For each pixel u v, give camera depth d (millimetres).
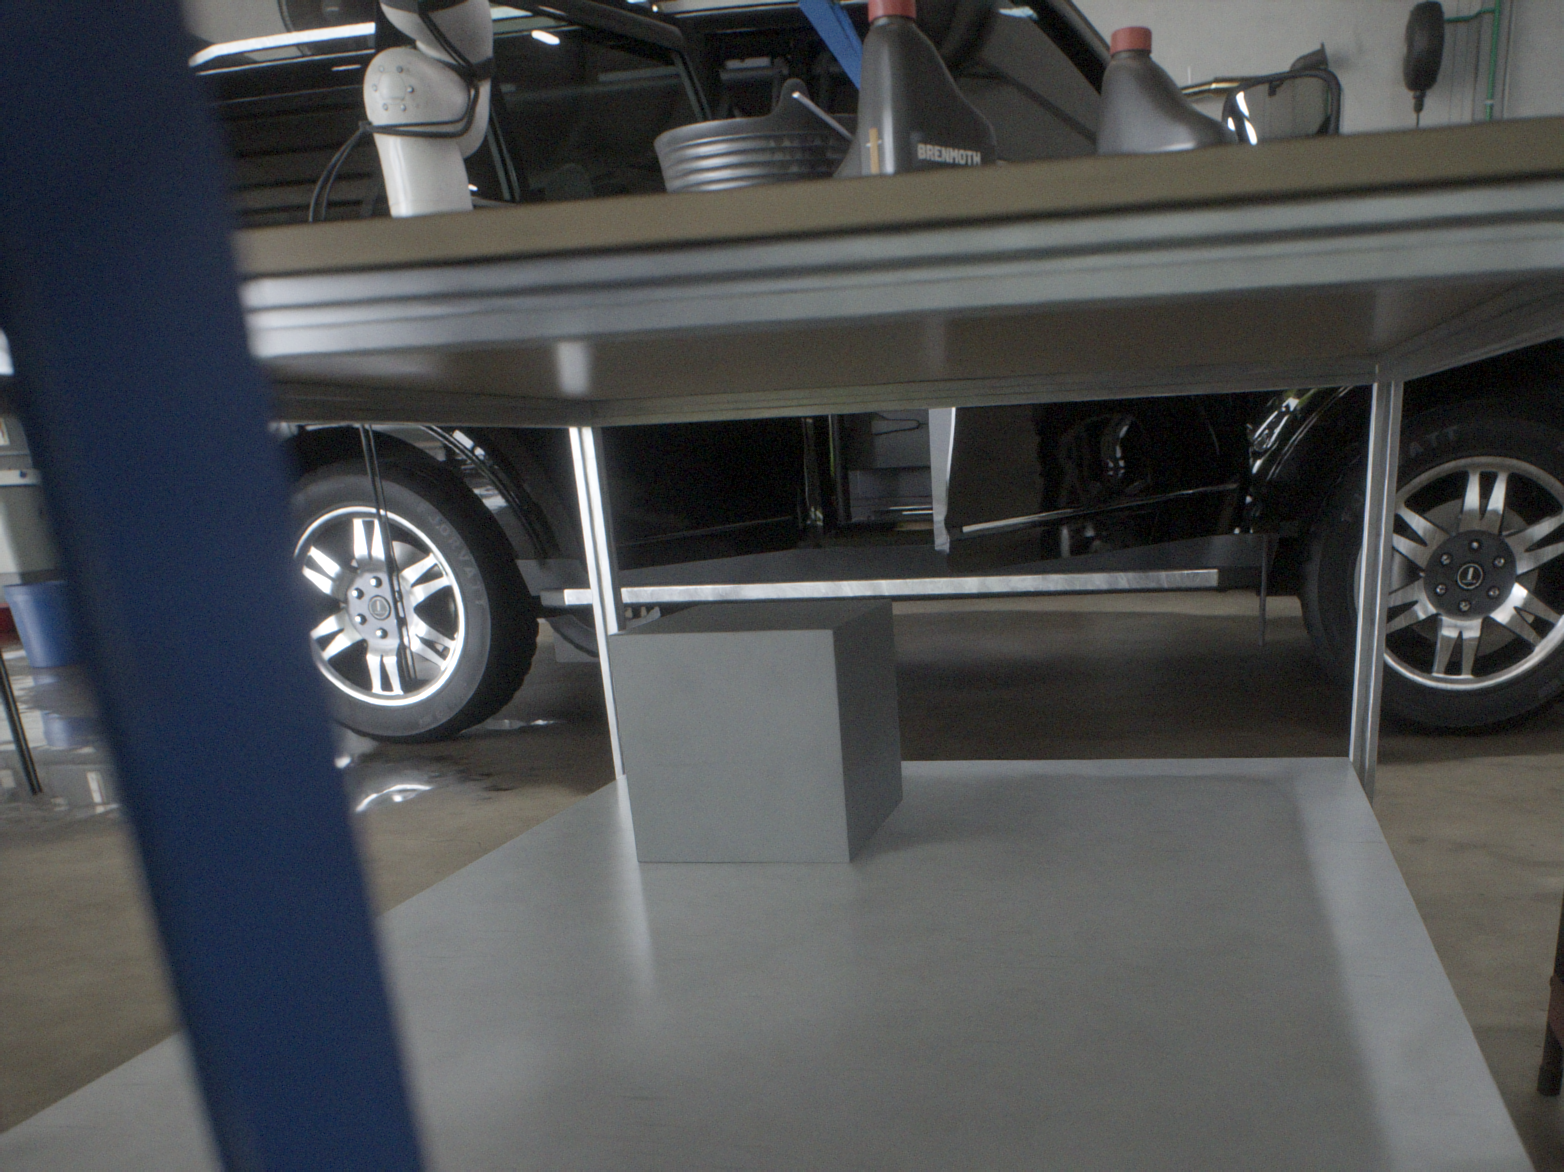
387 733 4020
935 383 2117
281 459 180
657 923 1601
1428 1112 1070
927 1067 1191
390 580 1867
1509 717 3409
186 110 162
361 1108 201
